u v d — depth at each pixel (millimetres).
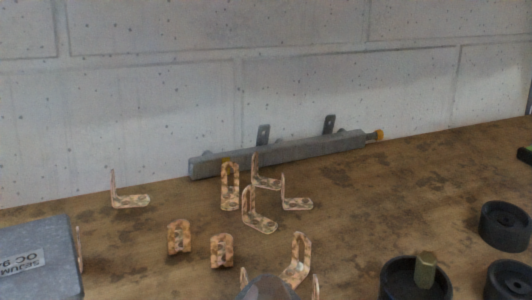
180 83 655
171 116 662
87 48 584
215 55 671
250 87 710
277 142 736
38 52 558
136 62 620
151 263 502
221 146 714
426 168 755
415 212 640
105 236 532
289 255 536
